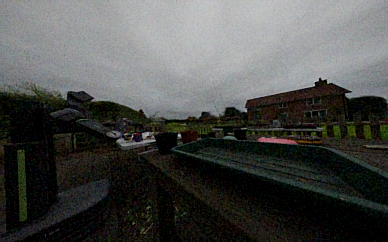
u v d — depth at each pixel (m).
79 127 0.532
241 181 0.148
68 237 0.504
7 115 2.842
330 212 0.091
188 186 0.159
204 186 0.157
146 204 0.769
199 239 0.378
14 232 0.450
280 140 0.339
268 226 0.093
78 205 0.591
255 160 0.243
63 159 2.133
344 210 0.084
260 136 0.614
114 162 1.766
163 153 0.344
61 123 0.571
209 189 0.149
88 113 0.714
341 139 0.420
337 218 0.088
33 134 0.520
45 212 0.532
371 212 0.069
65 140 2.721
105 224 0.628
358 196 0.120
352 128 4.283
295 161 0.224
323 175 0.167
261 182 0.127
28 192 0.488
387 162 0.201
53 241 0.485
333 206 0.088
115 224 0.624
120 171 1.385
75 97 0.666
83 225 0.553
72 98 0.674
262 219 0.100
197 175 0.191
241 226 0.094
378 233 0.075
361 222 0.080
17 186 0.470
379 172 0.110
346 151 0.276
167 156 0.319
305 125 1.272
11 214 0.455
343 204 0.077
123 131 0.686
